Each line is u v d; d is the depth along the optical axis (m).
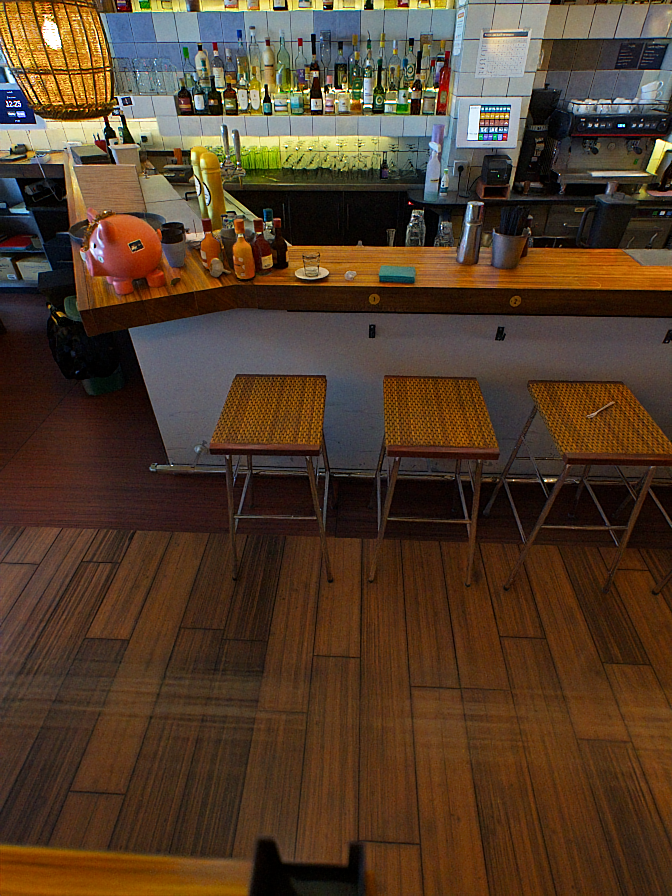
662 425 2.032
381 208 3.391
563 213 3.097
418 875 1.218
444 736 1.463
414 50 3.129
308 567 1.940
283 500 2.227
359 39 3.107
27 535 2.076
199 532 2.083
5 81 3.181
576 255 1.842
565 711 1.515
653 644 1.683
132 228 1.486
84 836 1.282
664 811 1.317
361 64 3.188
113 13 3.086
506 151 3.081
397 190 3.294
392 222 3.447
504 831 1.285
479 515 2.149
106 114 1.539
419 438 1.471
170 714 1.515
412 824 1.298
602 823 1.297
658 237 3.159
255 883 0.414
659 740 1.451
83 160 3.033
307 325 1.819
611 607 1.794
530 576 1.901
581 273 1.697
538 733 1.467
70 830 1.292
